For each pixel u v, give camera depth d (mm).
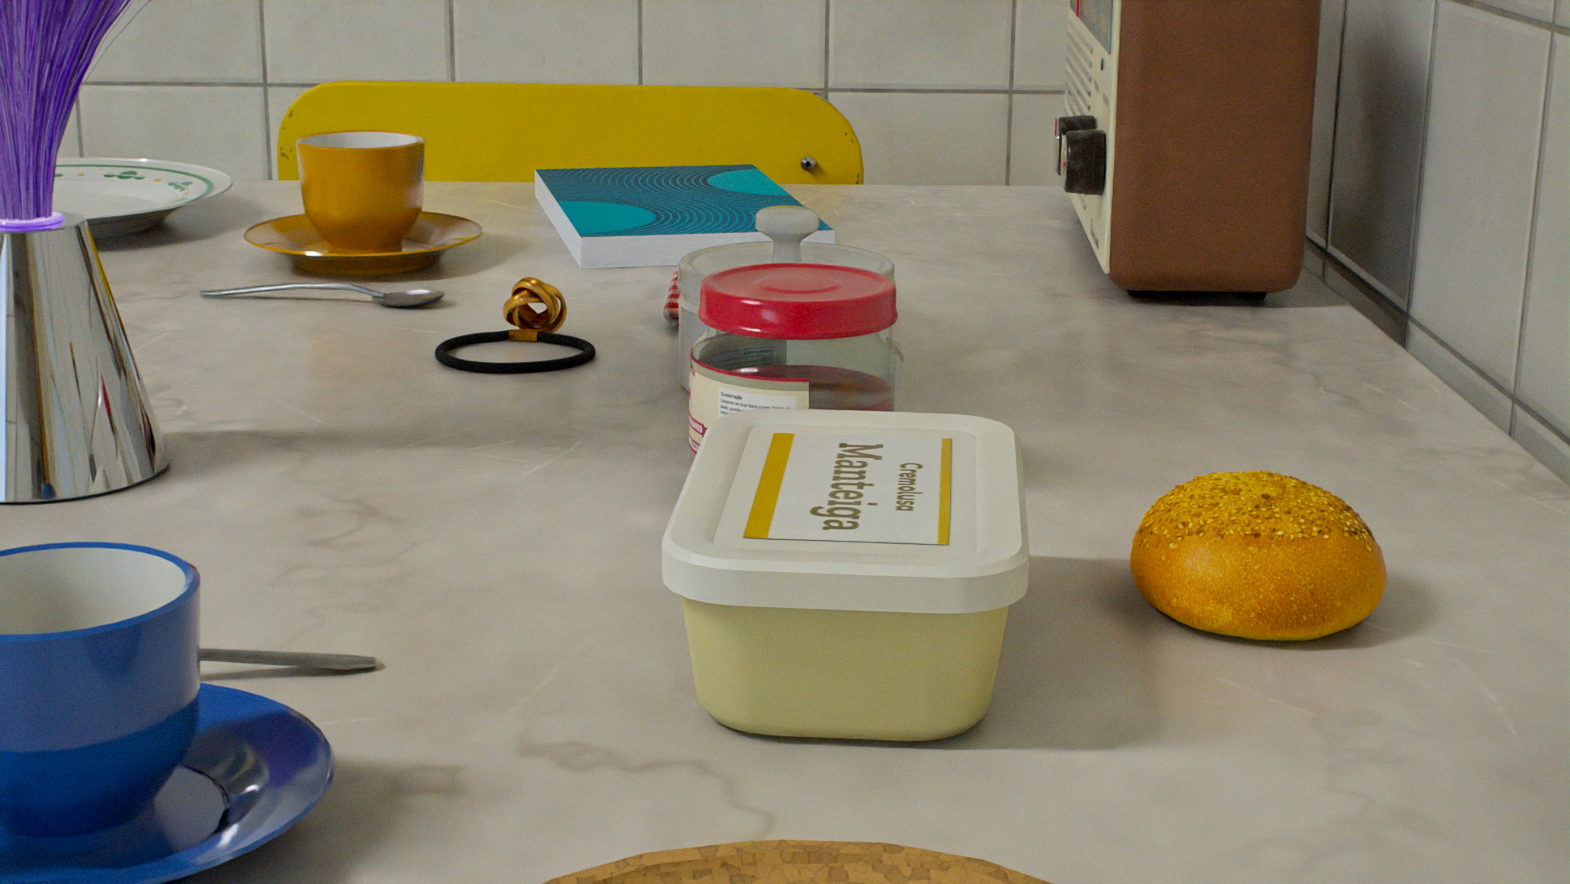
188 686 490
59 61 726
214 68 1808
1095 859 503
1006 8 1817
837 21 1815
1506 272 938
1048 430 837
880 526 570
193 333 964
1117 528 728
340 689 591
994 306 1035
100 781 476
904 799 531
